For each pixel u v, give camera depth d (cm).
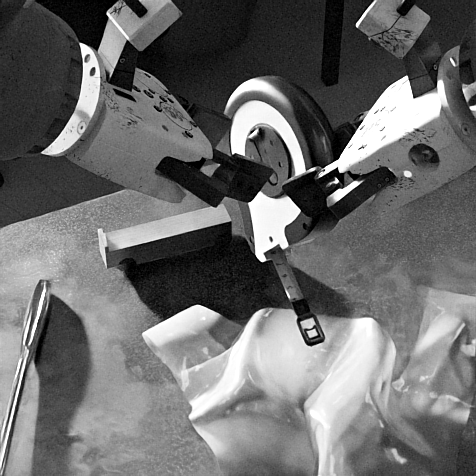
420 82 79.1
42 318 116.7
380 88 280.3
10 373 114.3
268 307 120.0
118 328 118.1
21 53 70.5
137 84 82.9
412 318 119.1
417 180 79.8
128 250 120.8
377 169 81.2
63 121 75.2
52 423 110.6
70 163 263.1
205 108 91.2
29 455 108.3
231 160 86.3
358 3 302.1
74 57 74.4
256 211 96.7
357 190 81.7
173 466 107.8
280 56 287.6
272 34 293.2
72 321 118.6
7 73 69.8
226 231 123.8
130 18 77.6
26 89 71.4
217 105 275.8
